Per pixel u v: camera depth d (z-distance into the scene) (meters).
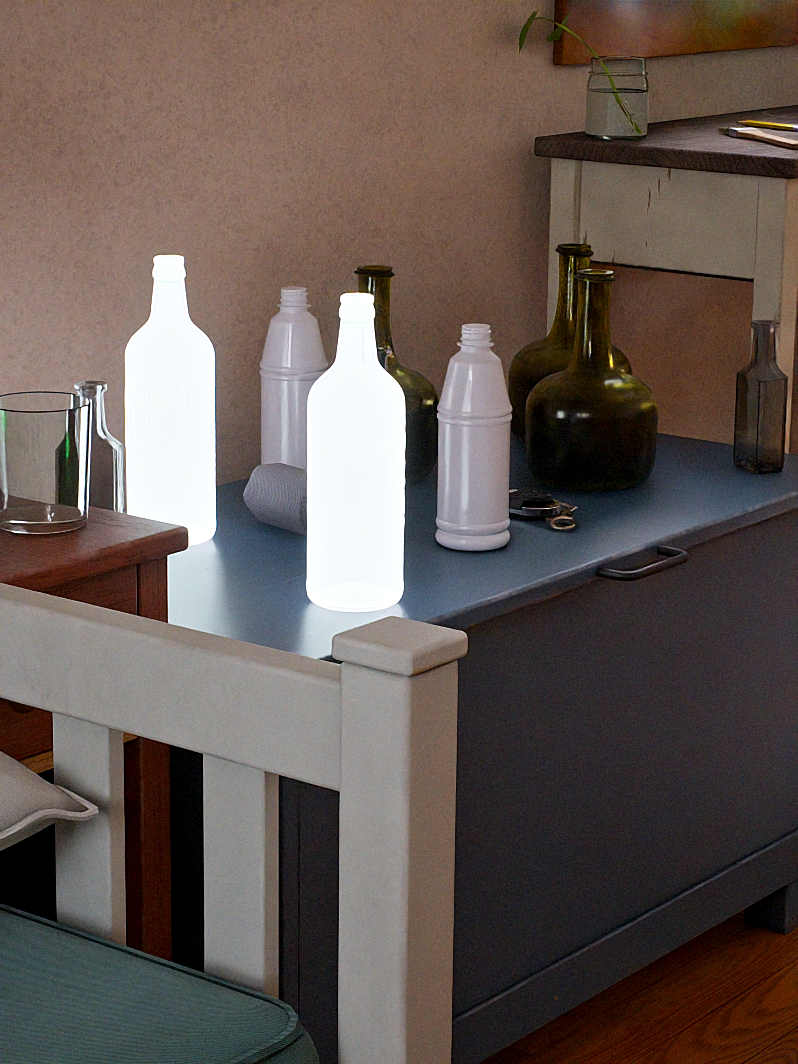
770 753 2.700
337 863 2.133
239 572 2.269
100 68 2.432
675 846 2.573
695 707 2.561
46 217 2.407
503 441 2.329
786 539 2.655
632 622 2.442
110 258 2.482
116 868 1.493
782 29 3.375
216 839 1.432
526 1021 2.393
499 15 2.912
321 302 2.743
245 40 2.585
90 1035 1.314
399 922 1.340
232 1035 1.324
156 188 2.517
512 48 2.941
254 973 1.433
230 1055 1.312
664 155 2.862
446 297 2.917
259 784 1.404
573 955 2.442
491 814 2.303
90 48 2.417
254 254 2.646
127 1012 1.341
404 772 1.319
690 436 3.386
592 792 2.433
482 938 2.323
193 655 1.405
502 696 2.287
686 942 2.610
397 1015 1.352
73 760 1.490
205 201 2.575
